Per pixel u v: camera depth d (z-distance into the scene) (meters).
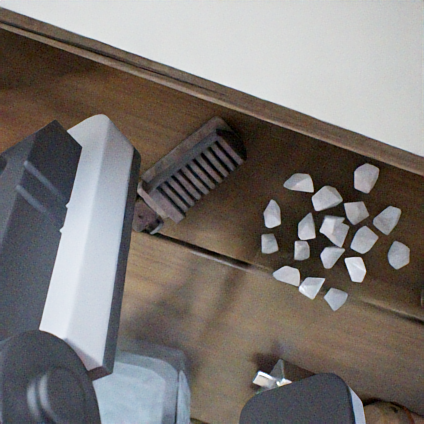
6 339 0.055
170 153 0.516
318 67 0.061
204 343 0.593
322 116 0.063
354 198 0.527
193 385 0.613
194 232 0.548
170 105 0.506
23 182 0.072
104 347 0.066
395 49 0.059
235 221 0.542
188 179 0.509
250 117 0.505
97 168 0.079
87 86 0.504
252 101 0.410
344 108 0.062
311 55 0.060
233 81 0.062
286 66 0.061
